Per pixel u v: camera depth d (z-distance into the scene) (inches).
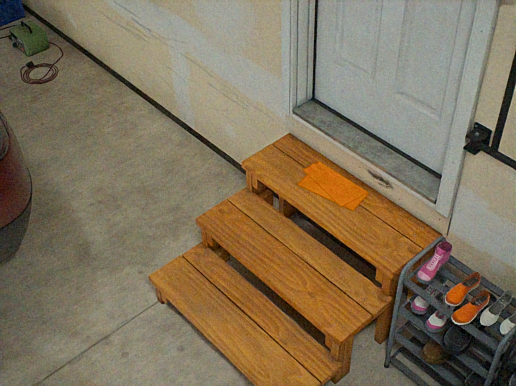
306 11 116.51
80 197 151.16
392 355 119.69
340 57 119.09
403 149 117.83
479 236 108.42
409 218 116.99
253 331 117.56
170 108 167.91
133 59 170.36
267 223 126.12
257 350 114.88
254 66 132.61
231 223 126.26
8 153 116.94
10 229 123.21
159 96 169.30
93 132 167.04
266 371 112.04
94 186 153.55
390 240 113.52
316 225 142.74
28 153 162.01
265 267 118.74
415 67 106.93
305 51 121.72
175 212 147.31
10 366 121.36
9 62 189.34
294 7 114.31
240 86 139.69
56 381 119.06
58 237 142.89
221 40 136.92
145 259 138.17
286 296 114.38
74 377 119.54
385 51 110.05
